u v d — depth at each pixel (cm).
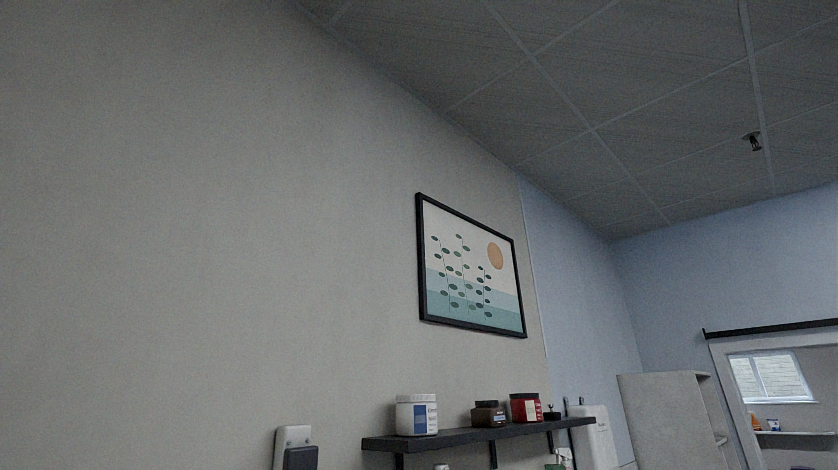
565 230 244.7
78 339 60.7
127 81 77.9
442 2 121.6
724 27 133.1
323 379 89.6
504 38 134.4
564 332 196.3
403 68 145.1
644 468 209.7
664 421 209.3
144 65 81.3
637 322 286.8
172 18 89.4
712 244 268.0
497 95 159.6
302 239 97.1
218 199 84.3
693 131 185.3
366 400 96.5
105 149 71.4
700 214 271.8
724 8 126.5
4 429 52.4
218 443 70.3
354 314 101.9
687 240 279.1
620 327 267.1
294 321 88.7
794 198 244.8
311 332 91.0
